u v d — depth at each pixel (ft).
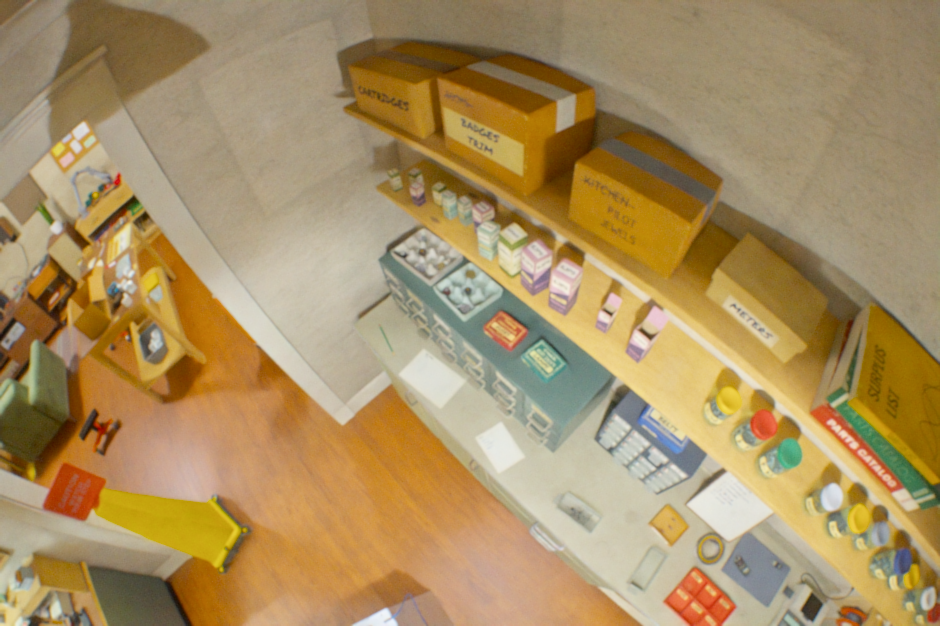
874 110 0.966
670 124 1.915
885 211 1.190
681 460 3.202
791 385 1.561
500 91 1.915
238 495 6.757
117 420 7.573
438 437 6.841
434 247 4.591
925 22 0.512
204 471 6.991
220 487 6.825
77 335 9.218
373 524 6.550
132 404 7.824
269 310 4.669
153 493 6.640
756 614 3.055
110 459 6.990
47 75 1.186
